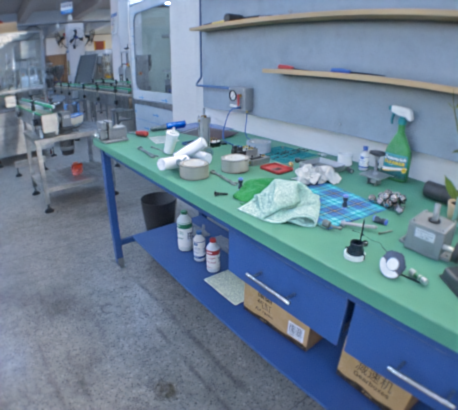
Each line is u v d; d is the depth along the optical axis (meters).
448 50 0.971
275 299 0.948
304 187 0.974
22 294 1.842
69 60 12.321
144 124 3.587
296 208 0.920
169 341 1.566
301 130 1.673
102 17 12.502
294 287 0.872
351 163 1.383
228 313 1.499
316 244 0.787
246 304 1.500
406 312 0.564
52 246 2.387
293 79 1.577
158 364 1.429
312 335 1.257
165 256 1.952
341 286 0.685
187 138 1.849
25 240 2.457
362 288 0.640
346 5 1.242
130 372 1.377
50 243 2.427
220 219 1.004
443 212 0.933
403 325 0.614
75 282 1.989
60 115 2.850
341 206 0.983
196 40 2.202
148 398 1.251
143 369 1.397
